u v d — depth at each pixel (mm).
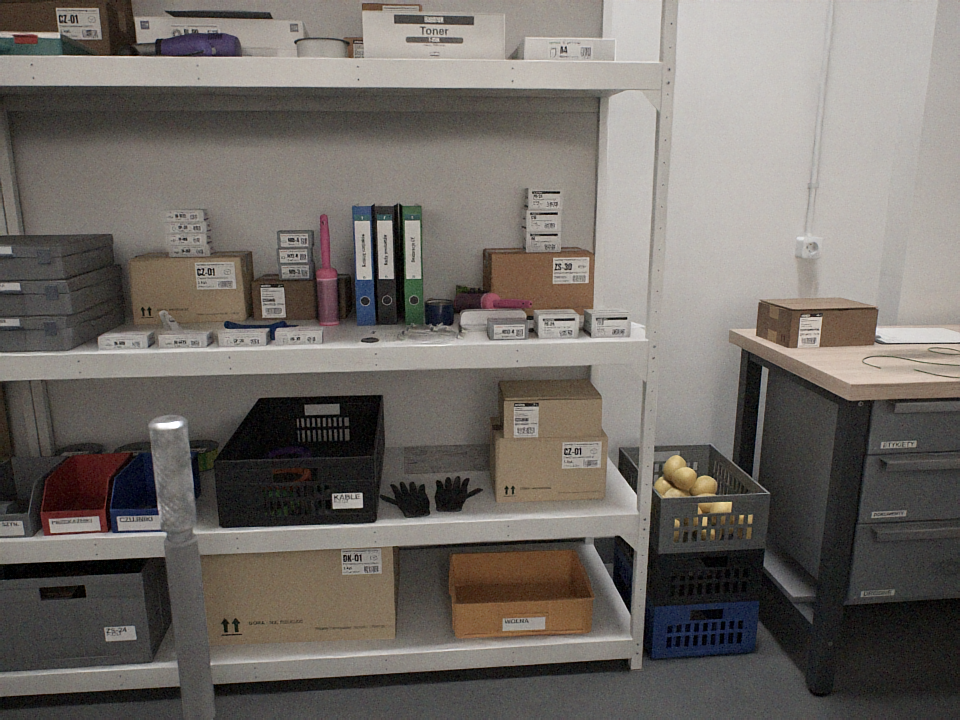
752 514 2031
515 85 1671
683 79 2284
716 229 2405
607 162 2273
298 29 1868
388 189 2279
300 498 1870
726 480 2286
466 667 2013
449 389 2447
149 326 2042
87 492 2059
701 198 2377
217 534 1856
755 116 2332
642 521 1959
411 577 2366
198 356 1747
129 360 1734
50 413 2342
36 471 2027
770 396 2263
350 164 2251
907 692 1970
